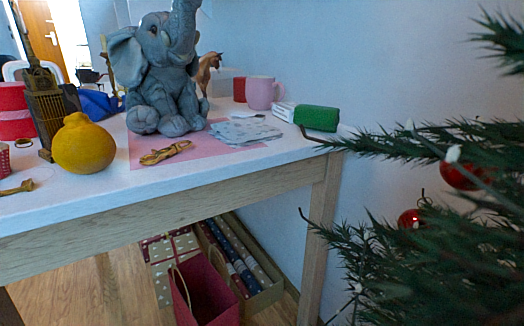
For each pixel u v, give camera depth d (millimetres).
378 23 487
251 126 520
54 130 357
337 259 721
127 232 362
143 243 1072
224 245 1161
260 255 1062
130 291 980
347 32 550
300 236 863
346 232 250
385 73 494
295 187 523
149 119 444
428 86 433
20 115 431
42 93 335
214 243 1167
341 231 260
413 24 434
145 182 316
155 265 905
